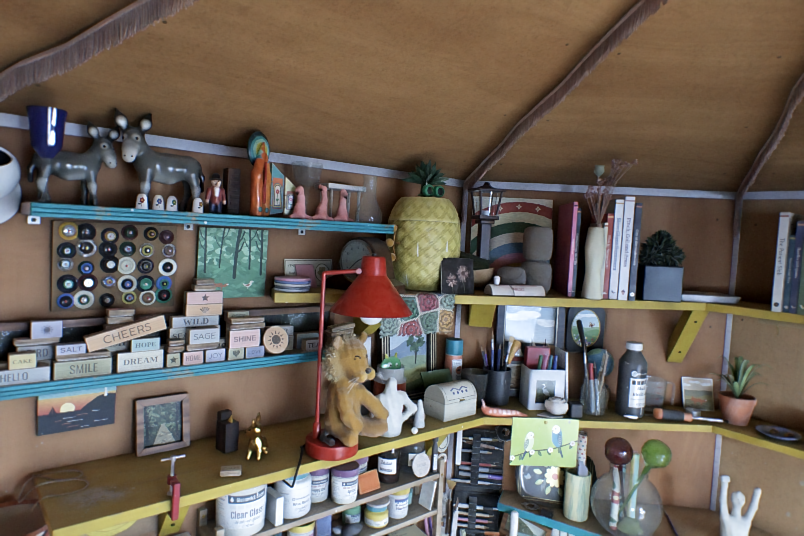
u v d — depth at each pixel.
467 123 1.257
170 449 1.134
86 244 1.023
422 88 1.062
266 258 1.268
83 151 1.025
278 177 1.162
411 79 1.022
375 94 1.060
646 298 1.447
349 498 1.341
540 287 1.416
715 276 1.619
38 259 0.993
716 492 1.638
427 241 1.325
